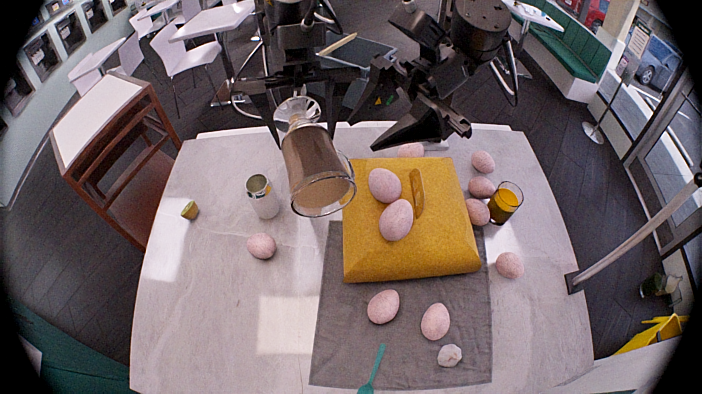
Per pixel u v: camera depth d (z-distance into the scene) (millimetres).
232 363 493
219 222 692
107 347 1023
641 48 1055
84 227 1491
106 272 1309
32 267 1205
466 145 837
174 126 2065
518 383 442
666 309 953
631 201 1567
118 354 1016
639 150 1555
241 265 626
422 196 528
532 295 561
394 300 530
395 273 544
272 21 296
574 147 1903
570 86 2078
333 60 1773
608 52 1629
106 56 1677
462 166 788
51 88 2205
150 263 616
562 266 595
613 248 1349
